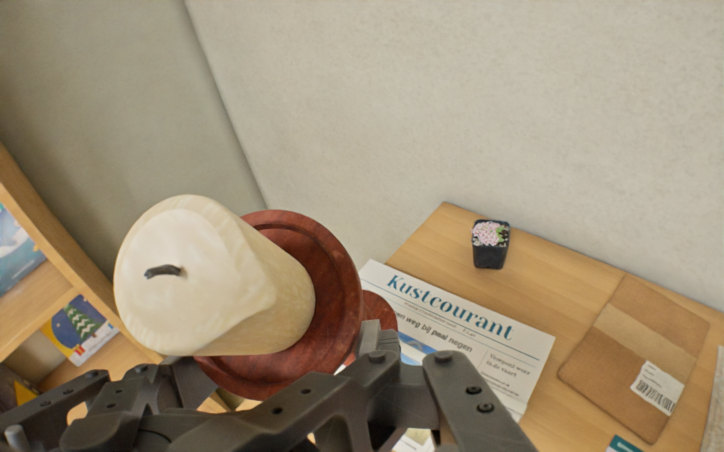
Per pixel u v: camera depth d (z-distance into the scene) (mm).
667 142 341
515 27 393
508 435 54
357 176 832
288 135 929
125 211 954
